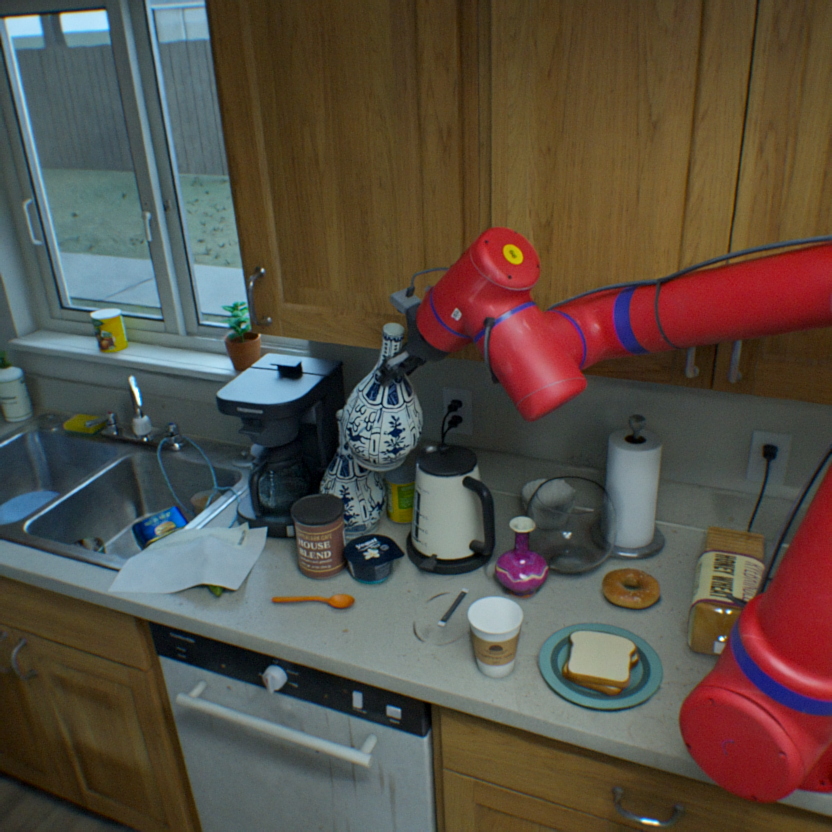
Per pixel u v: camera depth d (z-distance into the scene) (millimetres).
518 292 1101
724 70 1094
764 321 993
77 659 1835
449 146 1287
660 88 1136
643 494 1629
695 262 1215
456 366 1843
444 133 1281
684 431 1695
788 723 953
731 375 1223
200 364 2152
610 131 1185
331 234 1438
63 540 1987
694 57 1109
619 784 1341
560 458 1838
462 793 1506
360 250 1429
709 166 1152
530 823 1478
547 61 1183
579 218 1255
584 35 1145
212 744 1775
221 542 1744
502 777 1445
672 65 1119
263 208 1469
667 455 1733
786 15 1039
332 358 1970
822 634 893
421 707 1455
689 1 1081
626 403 1719
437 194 1328
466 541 1636
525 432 1845
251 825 1855
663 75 1127
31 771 2175
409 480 1787
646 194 1202
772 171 1123
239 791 1813
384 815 1639
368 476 1725
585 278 1291
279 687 1555
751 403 1616
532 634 1488
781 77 1071
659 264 1240
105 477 2092
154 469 2176
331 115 1344
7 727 2122
